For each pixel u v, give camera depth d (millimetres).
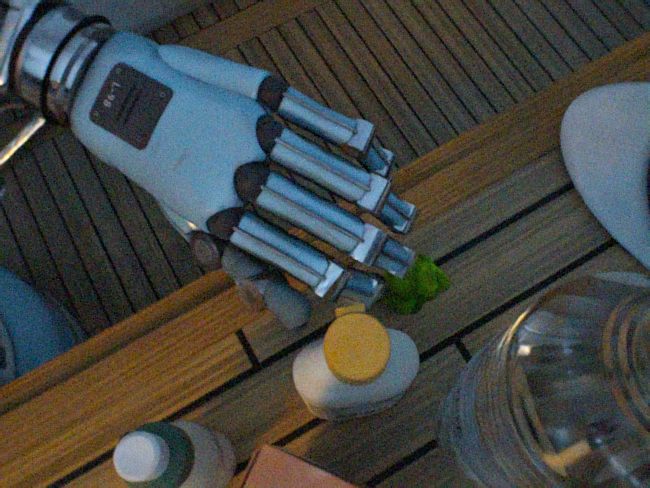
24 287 1022
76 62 324
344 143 314
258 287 309
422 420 430
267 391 440
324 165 302
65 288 1249
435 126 1345
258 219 307
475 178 490
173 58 326
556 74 1379
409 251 338
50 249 1278
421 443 425
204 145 300
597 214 466
